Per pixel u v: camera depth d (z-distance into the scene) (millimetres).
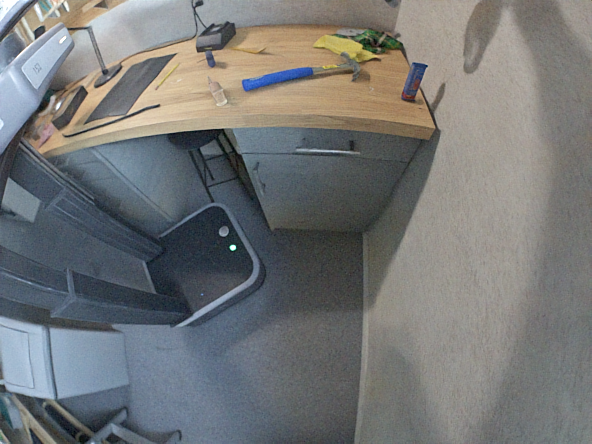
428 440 341
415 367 522
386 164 675
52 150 528
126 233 766
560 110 145
